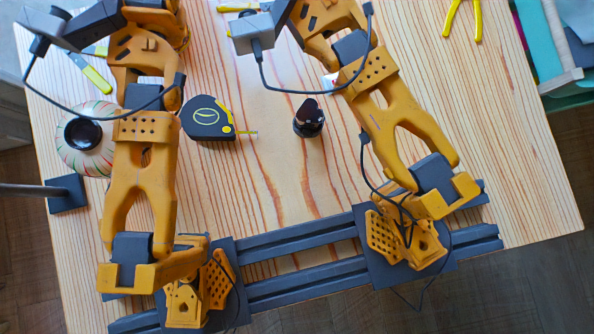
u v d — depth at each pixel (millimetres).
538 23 679
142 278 294
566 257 1335
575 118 1394
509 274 1328
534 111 612
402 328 1306
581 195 1361
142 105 302
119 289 293
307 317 1309
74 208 584
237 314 495
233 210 593
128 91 311
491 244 548
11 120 1297
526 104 614
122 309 575
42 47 291
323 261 584
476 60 622
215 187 597
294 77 619
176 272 343
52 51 623
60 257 584
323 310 1312
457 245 554
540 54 691
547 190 598
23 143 1351
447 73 620
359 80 313
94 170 500
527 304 1317
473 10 628
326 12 316
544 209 594
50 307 1312
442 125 610
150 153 603
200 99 572
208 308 507
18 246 1337
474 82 618
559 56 624
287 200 595
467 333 1304
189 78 618
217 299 516
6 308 1312
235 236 588
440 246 473
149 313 543
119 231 313
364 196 596
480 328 1306
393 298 1317
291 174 600
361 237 543
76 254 585
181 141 606
